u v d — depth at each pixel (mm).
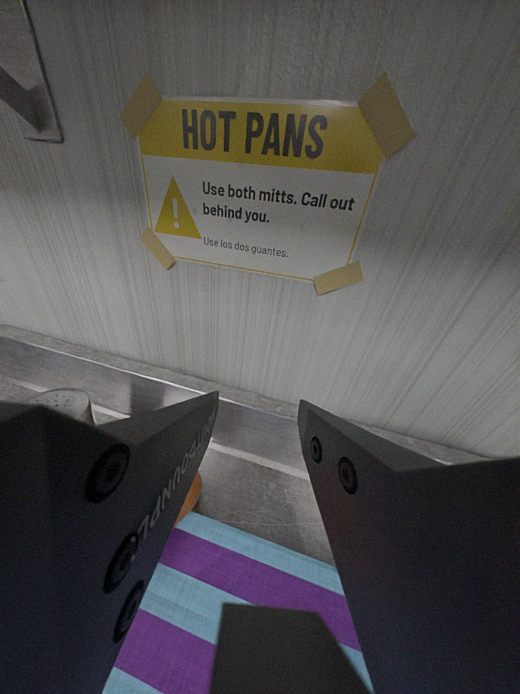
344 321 216
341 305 209
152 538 50
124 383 293
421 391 232
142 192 205
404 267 181
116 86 171
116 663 160
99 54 164
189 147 177
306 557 220
